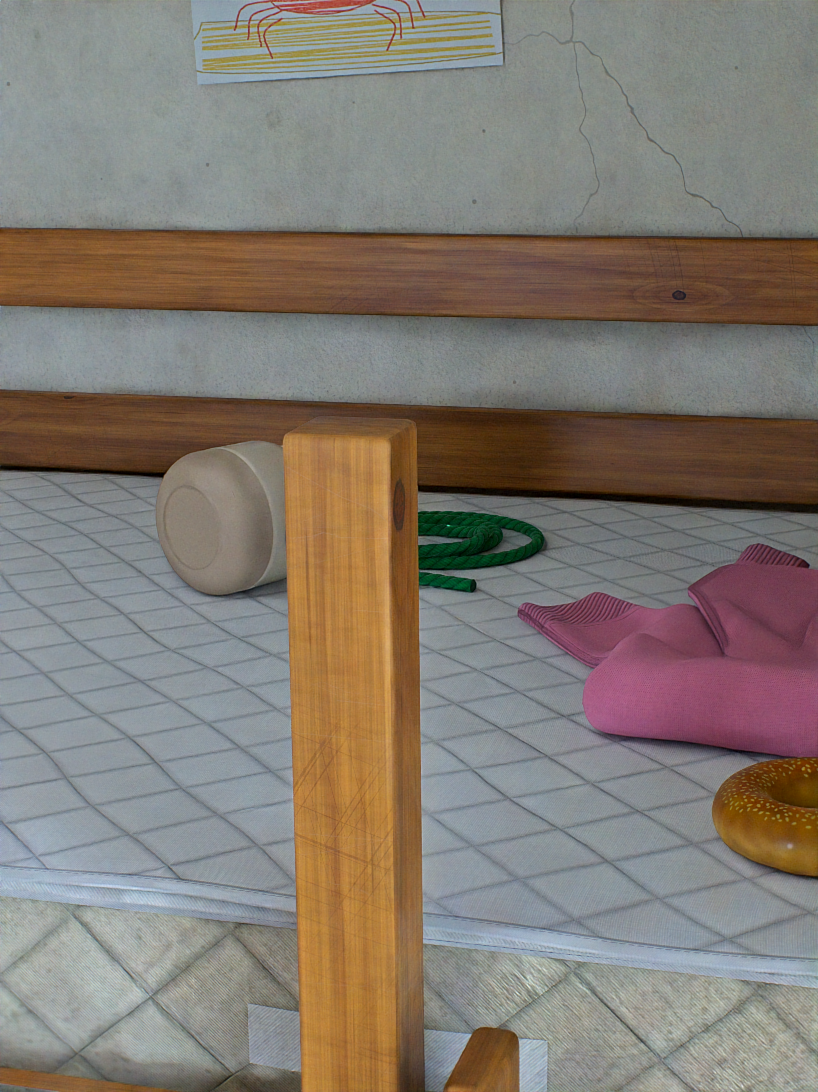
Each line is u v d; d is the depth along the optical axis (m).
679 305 1.759
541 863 0.995
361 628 0.833
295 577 0.836
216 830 1.043
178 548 1.487
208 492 1.449
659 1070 0.922
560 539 1.652
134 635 1.395
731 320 1.750
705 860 0.997
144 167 1.920
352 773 0.850
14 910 1.004
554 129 1.803
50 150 1.943
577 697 1.249
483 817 1.056
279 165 1.882
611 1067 0.929
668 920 0.929
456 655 1.339
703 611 1.323
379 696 0.838
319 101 1.857
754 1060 0.908
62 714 1.230
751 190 1.767
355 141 1.856
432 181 1.845
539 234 1.829
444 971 0.944
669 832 1.033
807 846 0.960
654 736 1.157
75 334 1.982
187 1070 0.995
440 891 0.964
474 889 0.966
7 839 1.035
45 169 1.949
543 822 1.048
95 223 1.948
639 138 1.784
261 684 1.283
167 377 1.966
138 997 0.992
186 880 0.982
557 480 1.828
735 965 0.884
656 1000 0.917
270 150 1.881
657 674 1.158
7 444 1.976
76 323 1.979
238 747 1.167
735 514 1.733
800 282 1.725
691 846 1.014
